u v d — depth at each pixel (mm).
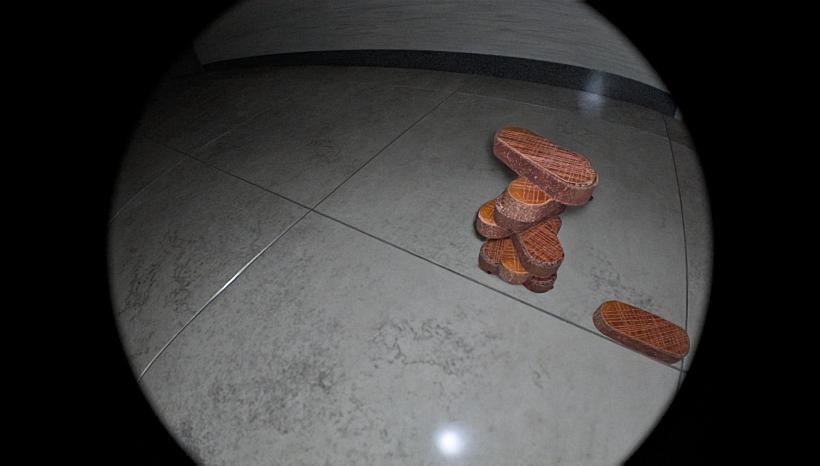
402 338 313
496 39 770
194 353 322
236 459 238
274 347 320
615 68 641
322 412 268
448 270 370
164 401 279
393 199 481
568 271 346
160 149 832
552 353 282
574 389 255
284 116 815
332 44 1099
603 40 606
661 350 244
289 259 413
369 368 294
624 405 235
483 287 346
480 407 257
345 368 297
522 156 241
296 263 406
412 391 274
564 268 350
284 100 926
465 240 400
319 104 842
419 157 562
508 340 298
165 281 412
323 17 1016
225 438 253
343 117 745
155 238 493
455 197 466
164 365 312
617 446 212
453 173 512
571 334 292
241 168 626
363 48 1040
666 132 560
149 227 523
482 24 757
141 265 446
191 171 662
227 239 461
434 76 903
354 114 749
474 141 582
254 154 666
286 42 1219
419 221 437
